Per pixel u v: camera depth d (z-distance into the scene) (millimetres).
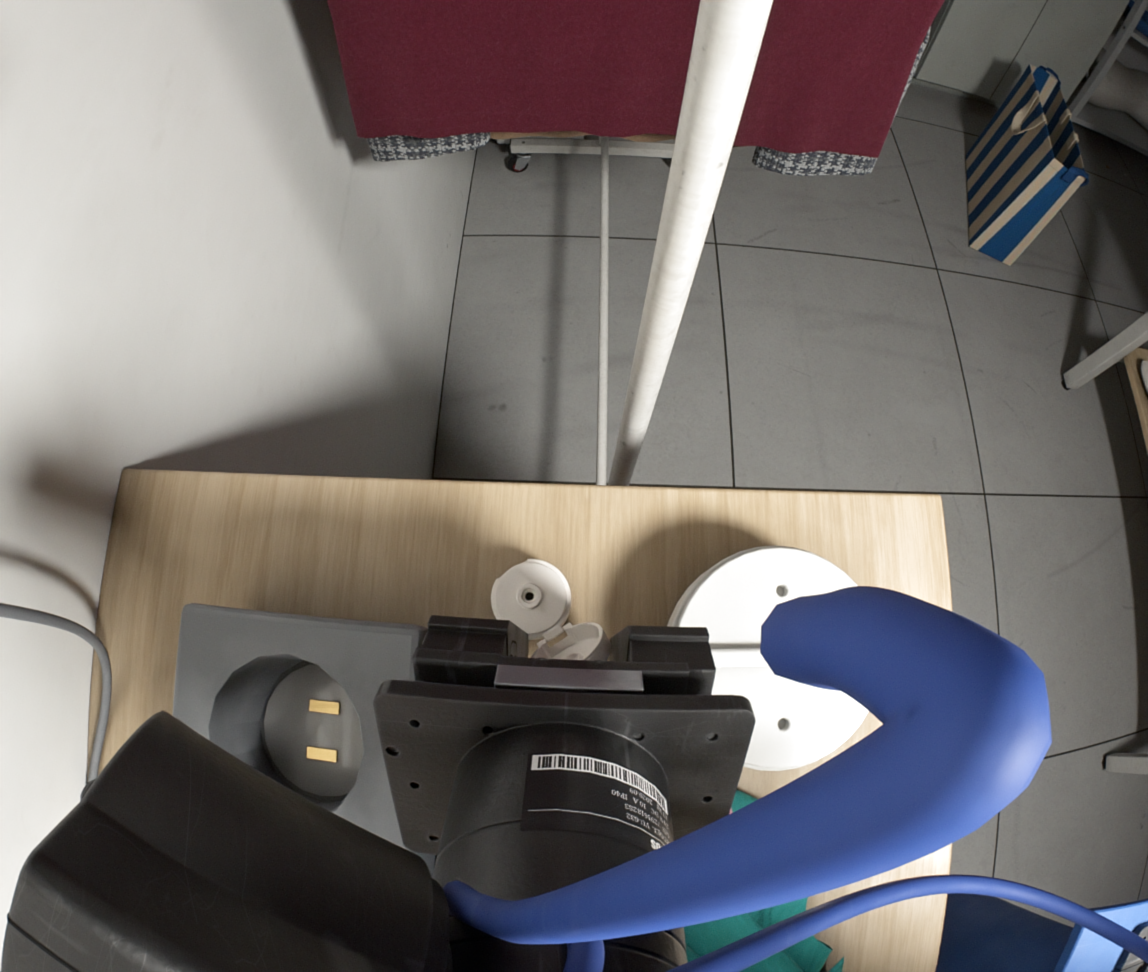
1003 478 1215
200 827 70
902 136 1536
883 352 1306
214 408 440
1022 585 1141
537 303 1335
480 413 1256
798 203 1436
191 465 411
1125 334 1040
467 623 187
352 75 455
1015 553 1163
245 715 264
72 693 272
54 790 241
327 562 313
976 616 1124
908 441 1241
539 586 289
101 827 58
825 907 118
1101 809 970
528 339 1308
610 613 306
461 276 1358
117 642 296
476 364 1290
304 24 490
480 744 156
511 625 197
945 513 1192
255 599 306
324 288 641
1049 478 1215
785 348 1305
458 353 1298
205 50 348
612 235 1394
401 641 245
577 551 315
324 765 272
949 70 1484
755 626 263
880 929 251
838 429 1248
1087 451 1237
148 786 69
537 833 121
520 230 1398
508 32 421
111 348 312
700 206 206
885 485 1211
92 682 288
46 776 237
